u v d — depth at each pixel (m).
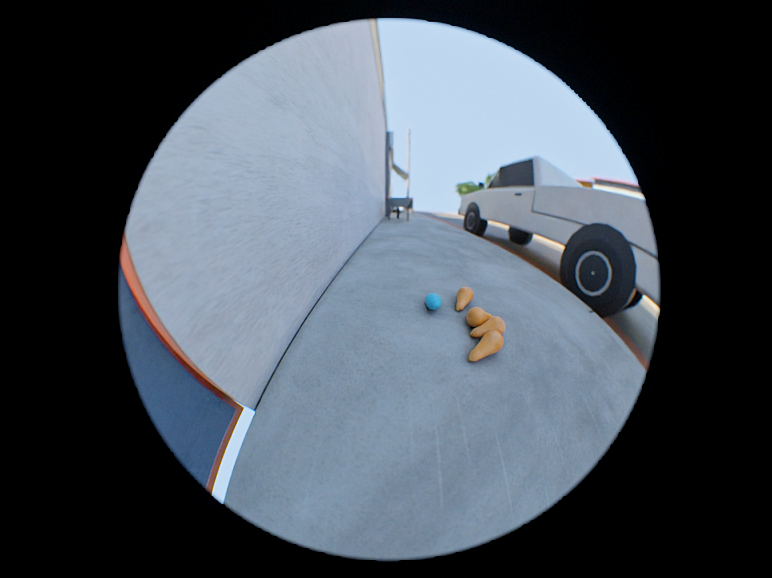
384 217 4.546
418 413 0.251
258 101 0.099
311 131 0.341
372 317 0.519
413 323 0.494
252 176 0.199
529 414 0.191
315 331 0.450
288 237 0.383
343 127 0.584
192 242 0.109
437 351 0.393
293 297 0.430
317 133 0.380
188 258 0.106
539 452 0.106
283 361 0.338
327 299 0.608
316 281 0.588
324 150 0.474
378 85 1.238
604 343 0.247
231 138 0.104
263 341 0.288
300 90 0.181
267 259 0.307
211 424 0.102
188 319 0.107
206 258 0.142
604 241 0.409
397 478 0.137
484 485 0.097
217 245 0.161
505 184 1.671
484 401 0.252
